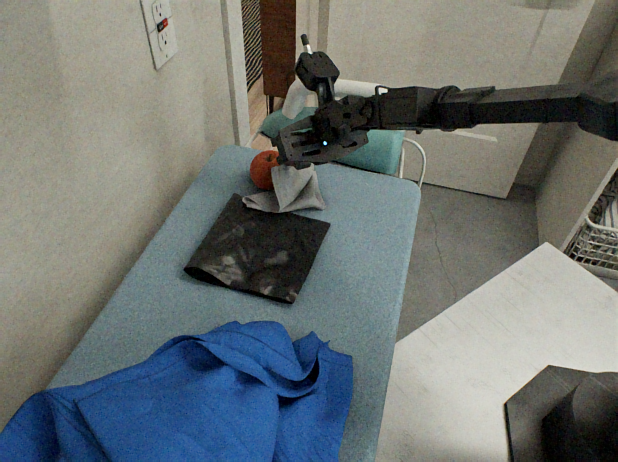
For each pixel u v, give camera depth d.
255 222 0.702
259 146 2.321
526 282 0.711
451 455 0.534
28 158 0.519
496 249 1.881
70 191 0.597
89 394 0.412
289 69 2.256
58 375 0.545
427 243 1.894
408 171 2.124
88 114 0.598
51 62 0.521
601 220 1.707
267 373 0.453
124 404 0.399
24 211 0.530
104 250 0.697
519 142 1.873
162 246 0.687
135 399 0.404
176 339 0.461
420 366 0.610
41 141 0.532
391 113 0.481
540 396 0.576
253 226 0.699
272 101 2.442
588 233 1.651
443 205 2.055
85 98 0.586
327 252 0.687
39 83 0.511
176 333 0.587
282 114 0.865
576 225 1.580
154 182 0.795
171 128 0.810
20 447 0.422
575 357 0.624
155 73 0.725
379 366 0.562
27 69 0.492
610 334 0.651
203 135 0.940
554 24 1.548
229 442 0.385
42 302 0.592
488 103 0.417
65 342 0.655
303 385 0.493
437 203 2.063
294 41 2.150
